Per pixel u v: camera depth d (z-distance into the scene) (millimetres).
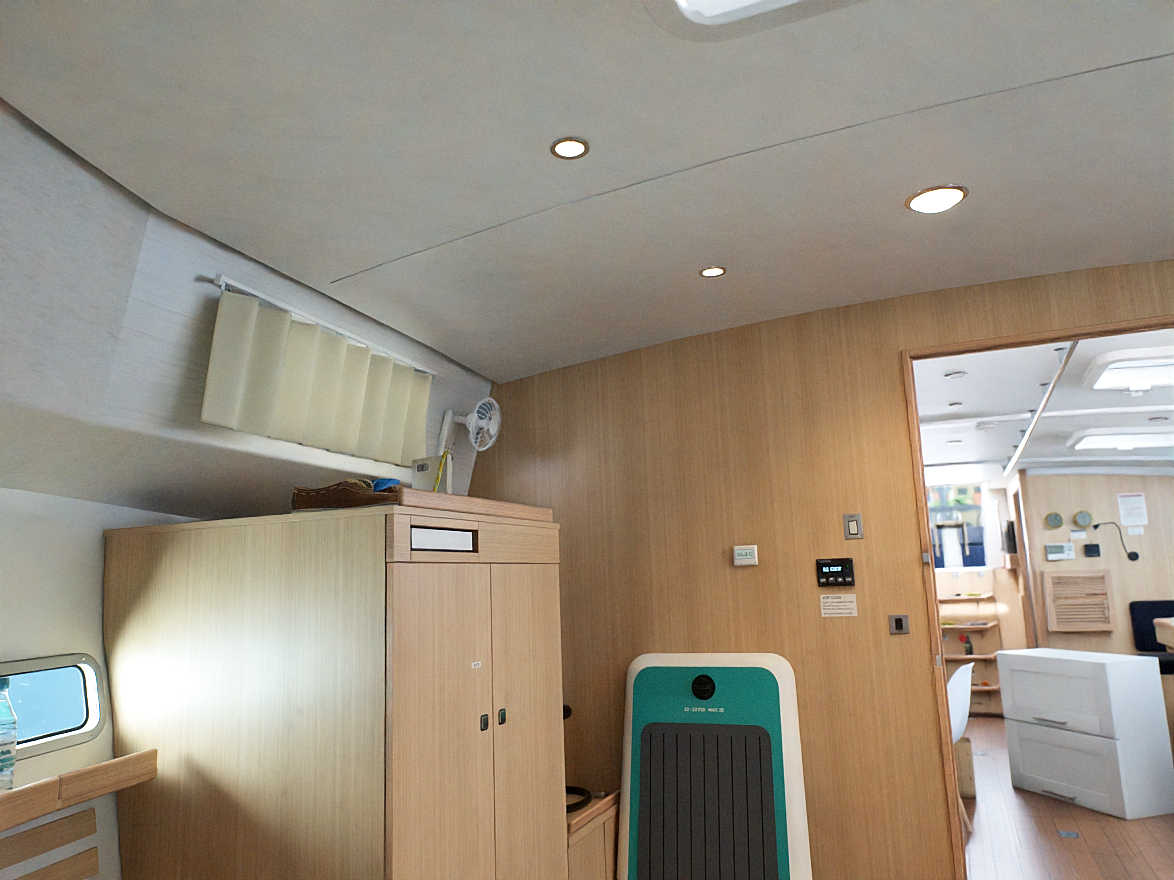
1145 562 5918
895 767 2277
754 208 1838
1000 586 7613
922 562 2323
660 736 2407
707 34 1200
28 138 1280
